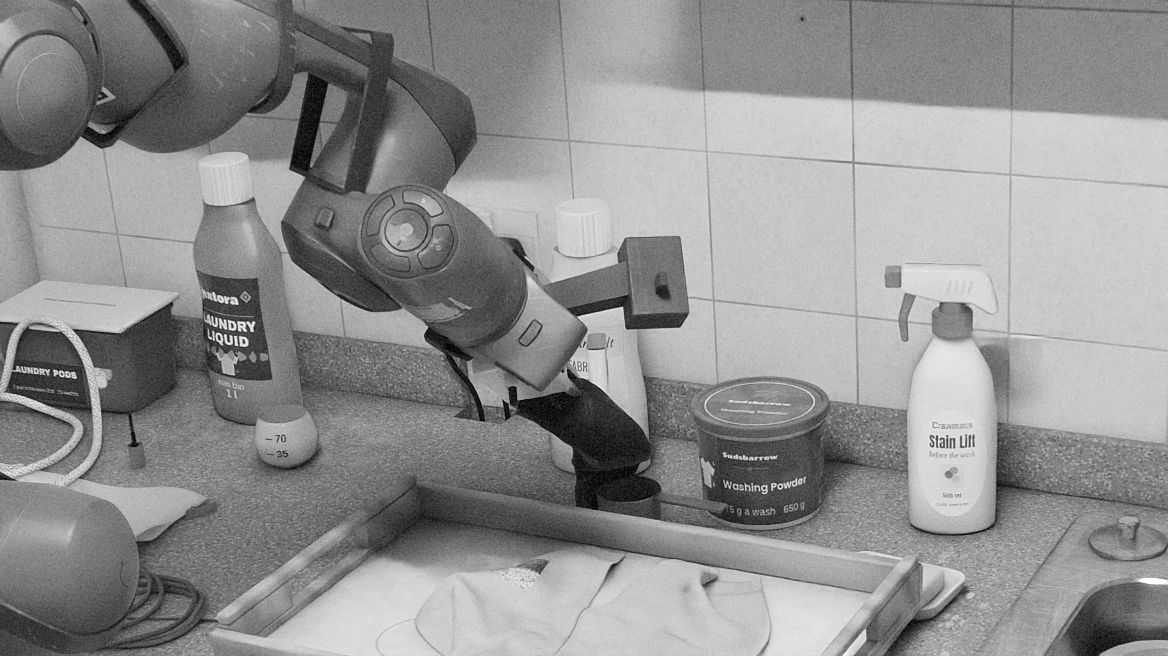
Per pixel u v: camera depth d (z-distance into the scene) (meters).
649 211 2.183
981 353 2.073
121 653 1.935
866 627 1.774
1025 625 1.854
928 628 1.867
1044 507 2.059
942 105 1.991
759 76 2.067
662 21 2.092
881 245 2.077
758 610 1.850
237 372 2.355
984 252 2.030
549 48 2.163
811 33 2.024
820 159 2.071
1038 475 2.084
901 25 1.979
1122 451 2.033
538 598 1.888
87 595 1.438
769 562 1.903
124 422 2.420
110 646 1.938
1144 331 1.987
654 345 2.245
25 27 1.317
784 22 2.032
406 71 1.651
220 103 1.511
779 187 2.104
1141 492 2.040
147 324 2.428
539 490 2.177
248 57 1.522
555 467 2.225
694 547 1.935
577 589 1.907
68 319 2.414
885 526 2.048
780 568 1.900
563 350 1.719
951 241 2.041
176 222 2.485
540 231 2.255
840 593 1.873
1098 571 1.931
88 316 2.418
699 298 2.197
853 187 2.067
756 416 2.037
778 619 1.840
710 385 2.230
